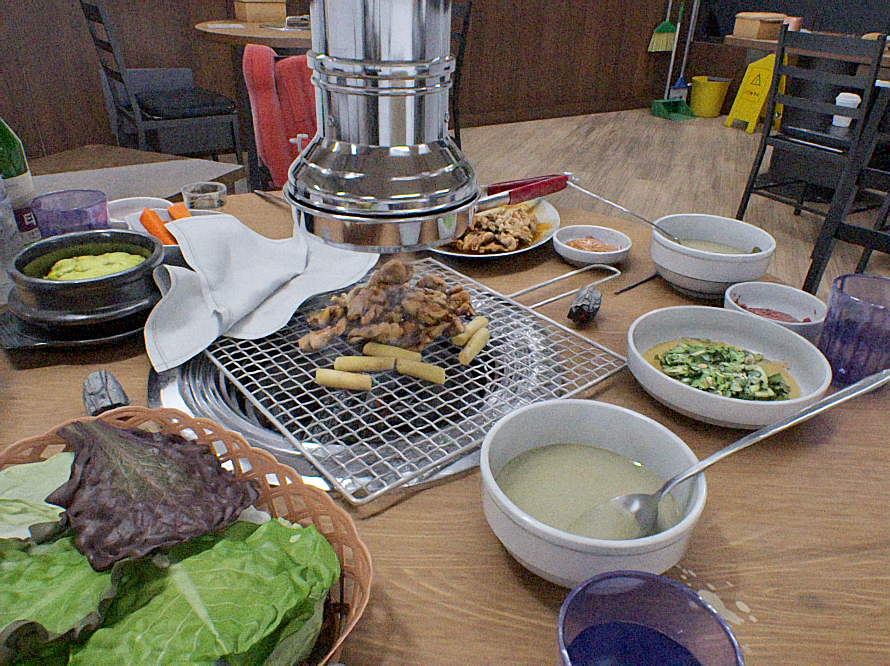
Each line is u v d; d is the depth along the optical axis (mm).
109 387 494
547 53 4824
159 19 3434
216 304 645
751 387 539
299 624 303
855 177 1345
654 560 343
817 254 1423
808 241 2970
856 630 365
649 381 525
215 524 341
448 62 461
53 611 295
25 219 709
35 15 3157
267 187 3307
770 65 4732
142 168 2060
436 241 491
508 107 4838
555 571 349
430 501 439
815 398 496
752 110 4849
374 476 447
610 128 4858
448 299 632
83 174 1986
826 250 1407
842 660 349
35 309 558
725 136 4755
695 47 5522
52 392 531
